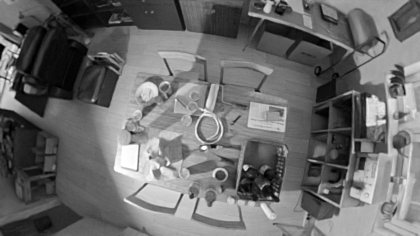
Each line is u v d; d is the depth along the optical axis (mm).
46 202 1314
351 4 1031
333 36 1160
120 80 1894
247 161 978
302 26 1172
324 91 1636
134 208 1617
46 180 1506
